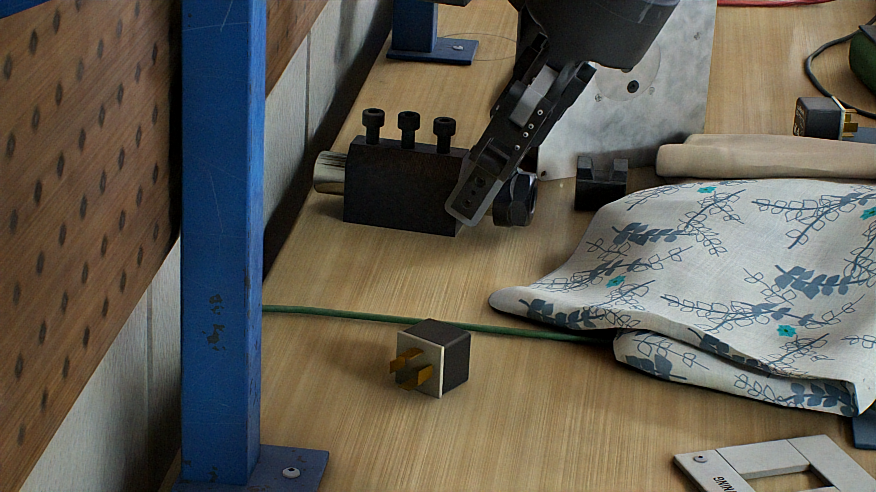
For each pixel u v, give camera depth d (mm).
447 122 1177
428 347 995
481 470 938
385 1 1673
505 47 1526
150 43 806
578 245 1157
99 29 731
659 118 1301
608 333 1078
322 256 1154
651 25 1115
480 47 1524
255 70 840
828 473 942
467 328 1069
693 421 992
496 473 936
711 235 1113
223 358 884
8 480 671
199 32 829
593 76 1265
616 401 1007
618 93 1279
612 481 934
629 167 1304
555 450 959
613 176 1225
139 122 800
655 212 1147
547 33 1118
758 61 1523
